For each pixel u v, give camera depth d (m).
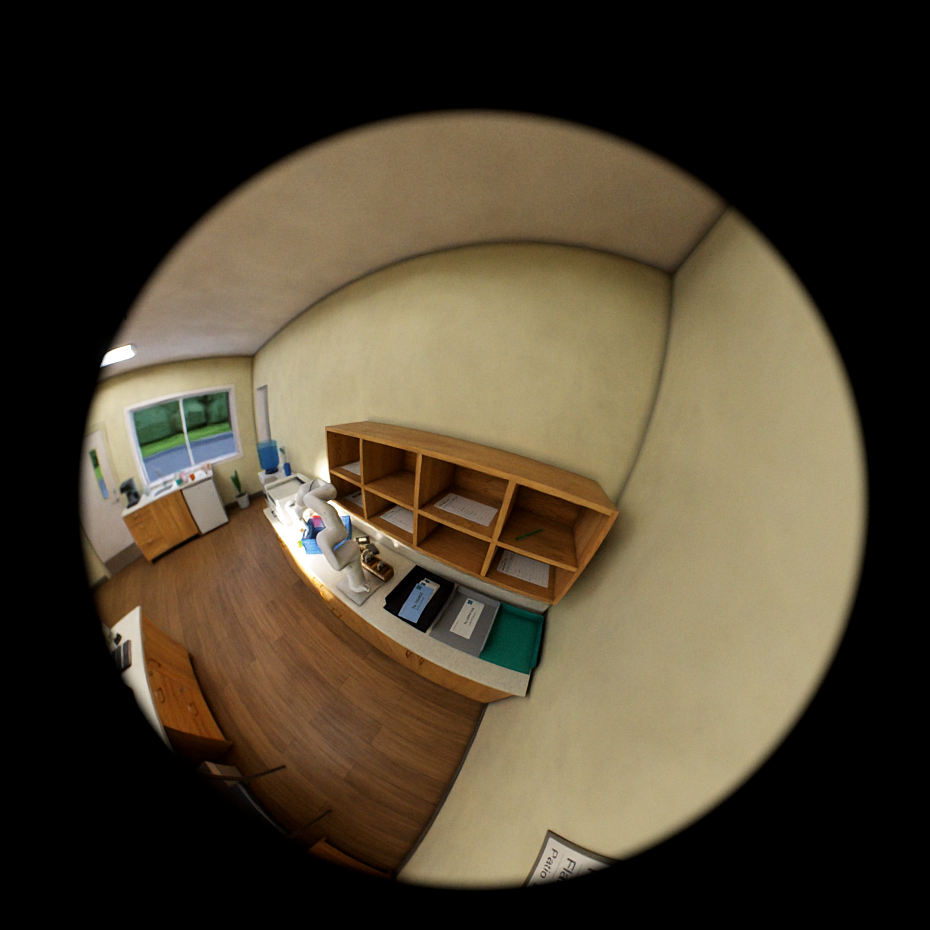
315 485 0.757
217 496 1.374
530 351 0.564
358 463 0.927
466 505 0.751
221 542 1.305
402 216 0.210
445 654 0.697
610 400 0.530
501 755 0.358
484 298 0.515
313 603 1.365
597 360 0.489
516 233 0.296
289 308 0.669
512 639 0.811
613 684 0.245
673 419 0.351
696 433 0.258
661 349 0.364
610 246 0.218
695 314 0.172
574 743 0.195
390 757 0.487
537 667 0.669
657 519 0.371
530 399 0.641
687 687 0.096
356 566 0.802
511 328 0.546
